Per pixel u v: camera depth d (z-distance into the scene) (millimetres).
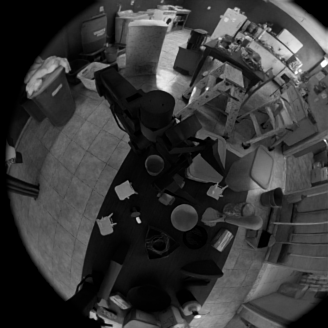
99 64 1122
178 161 260
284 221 1445
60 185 837
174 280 376
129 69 1367
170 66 1835
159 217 450
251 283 1163
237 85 911
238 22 1957
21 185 342
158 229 417
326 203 910
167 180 224
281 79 3079
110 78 266
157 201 466
